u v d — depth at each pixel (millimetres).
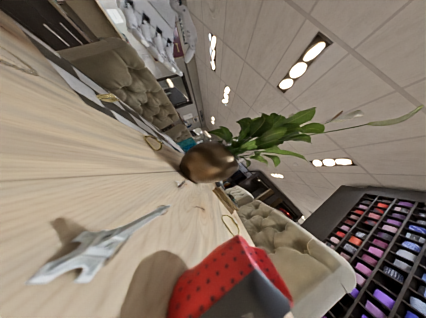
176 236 103
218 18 1277
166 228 101
